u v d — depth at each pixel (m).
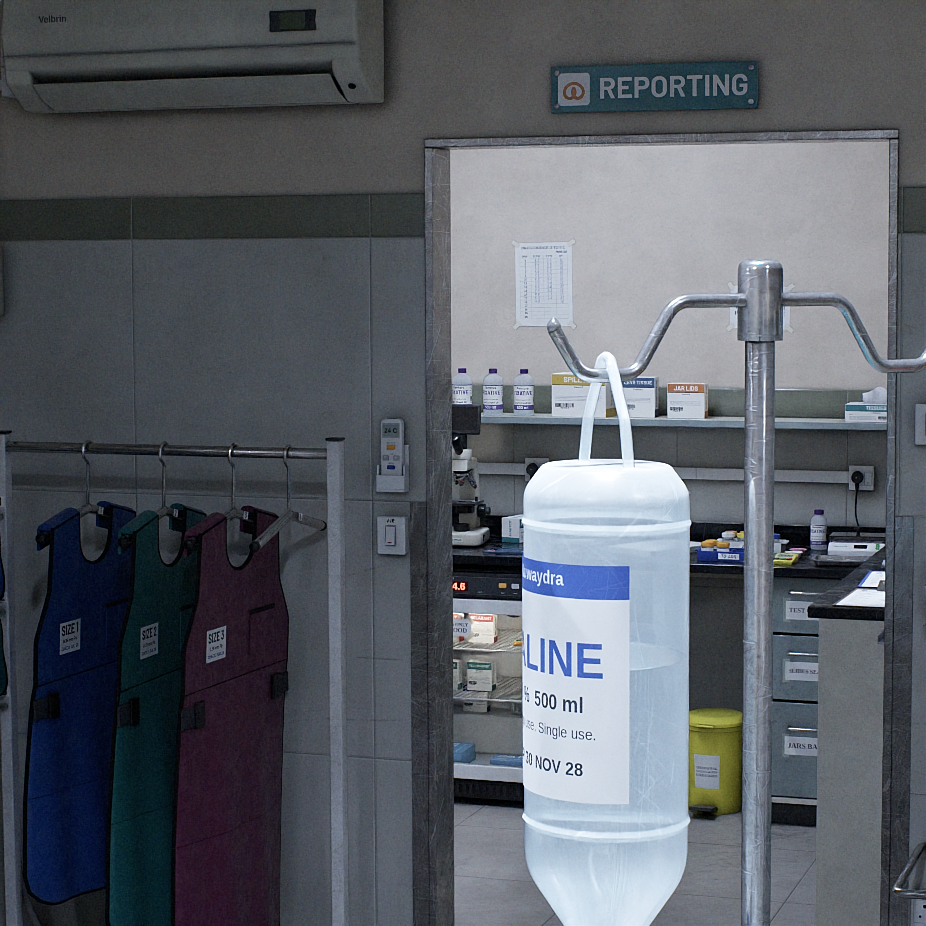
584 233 8.223
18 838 5.395
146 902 5.135
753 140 4.980
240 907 5.170
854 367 7.959
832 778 6.046
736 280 8.064
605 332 8.230
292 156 5.332
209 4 5.139
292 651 5.433
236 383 5.419
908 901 5.018
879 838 6.020
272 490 5.414
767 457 0.921
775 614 7.534
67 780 5.186
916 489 4.937
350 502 5.354
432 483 5.281
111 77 5.281
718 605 8.178
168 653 5.216
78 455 5.568
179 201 5.426
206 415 5.451
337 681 5.081
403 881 5.394
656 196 8.129
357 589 5.367
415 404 5.282
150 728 5.130
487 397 8.235
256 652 5.244
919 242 4.890
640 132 5.067
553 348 8.296
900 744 4.993
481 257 8.353
